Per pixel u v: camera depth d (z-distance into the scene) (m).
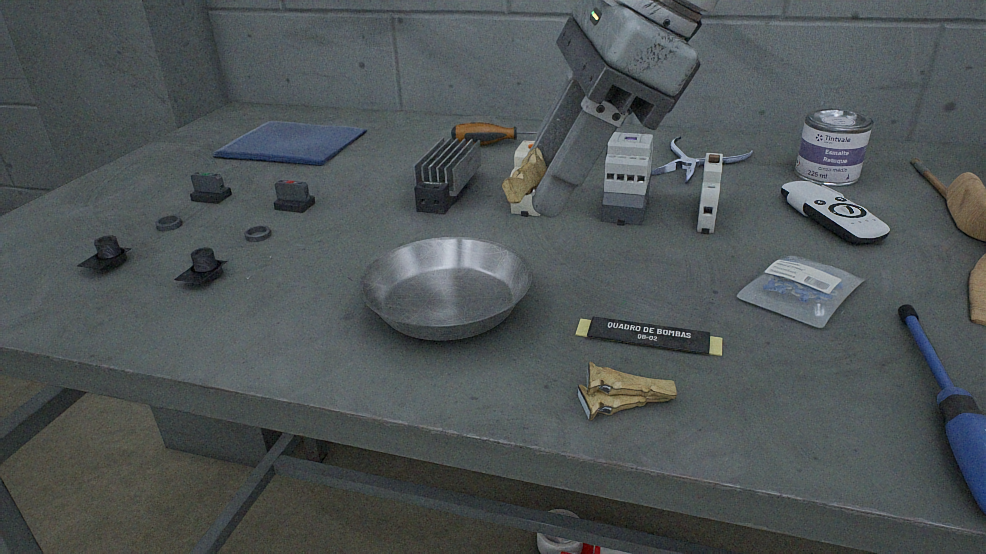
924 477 0.444
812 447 0.470
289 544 1.433
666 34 0.366
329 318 0.627
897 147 0.934
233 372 0.564
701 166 0.902
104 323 0.634
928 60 0.943
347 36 1.173
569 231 0.757
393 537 1.439
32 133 1.499
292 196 0.828
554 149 0.476
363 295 0.594
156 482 1.594
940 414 0.492
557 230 0.761
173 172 0.954
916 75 0.956
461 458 0.506
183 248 0.757
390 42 1.156
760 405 0.507
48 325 0.634
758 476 0.449
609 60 0.370
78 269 0.724
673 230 0.750
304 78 1.237
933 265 0.668
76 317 0.644
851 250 0.699
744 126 1.057
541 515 1.289
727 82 1.032
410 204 0.834
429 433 0.502
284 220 0.808
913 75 0.957
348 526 1.467
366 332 0.606
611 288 0.653
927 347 0.538
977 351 0.552
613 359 0.560
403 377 0.550
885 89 0.976
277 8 1.184
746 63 1.012
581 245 0.729
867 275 0.657
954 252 0.688
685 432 0.486
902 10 0.923
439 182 0.809
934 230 0.729
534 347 0.578
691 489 0.456
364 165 0.950
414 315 0.608
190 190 0.896
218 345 0.597
